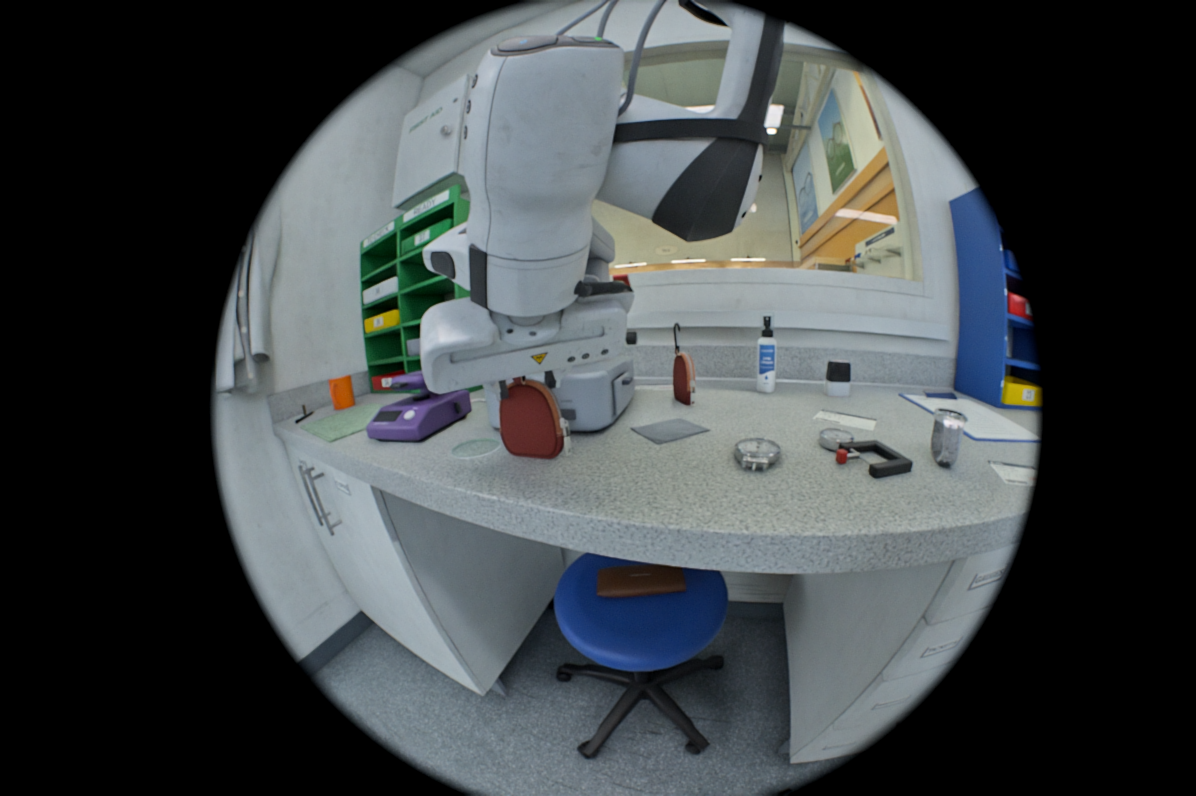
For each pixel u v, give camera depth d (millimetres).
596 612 497
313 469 522
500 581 745
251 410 500
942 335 559
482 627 649
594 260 518
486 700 656
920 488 211
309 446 436
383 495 439
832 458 302
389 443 414
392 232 744
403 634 642
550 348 280
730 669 772
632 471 315
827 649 453
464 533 634
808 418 444
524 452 357
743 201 173
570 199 147
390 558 469
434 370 230
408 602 514
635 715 645
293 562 585
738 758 460
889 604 298
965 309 488
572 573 605
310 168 505
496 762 447
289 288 592
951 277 522
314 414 664
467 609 609
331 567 737
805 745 341
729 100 132
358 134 631
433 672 713
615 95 110
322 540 700
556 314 263
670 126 144
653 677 663
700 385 730
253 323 417
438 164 720
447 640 529
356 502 458
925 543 162
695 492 267
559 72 85
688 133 144
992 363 403
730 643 877
